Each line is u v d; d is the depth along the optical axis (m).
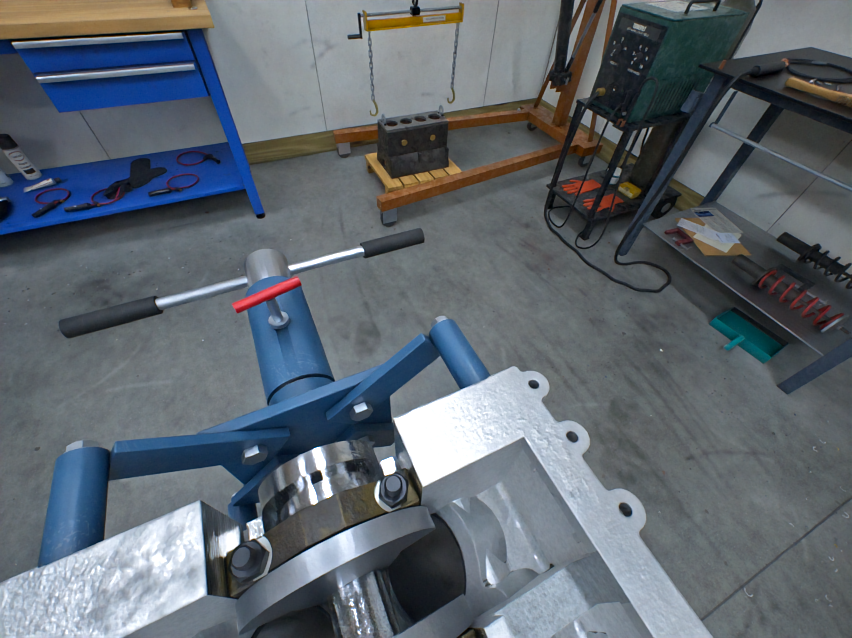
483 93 2.749
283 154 2.443
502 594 0.265
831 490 1.216
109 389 1.347
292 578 0.207
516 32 2.538
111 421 1.271
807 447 1.307
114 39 1.297
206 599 0.199
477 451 0.247
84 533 0.221
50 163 1.967
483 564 0.284
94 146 1.995
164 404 1.318
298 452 0.392
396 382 0.355
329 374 0.407
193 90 1.511
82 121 1.904
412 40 2.294
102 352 1.447
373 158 2.329
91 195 1.779
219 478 1.165
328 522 0.227
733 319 1.682
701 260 1.631
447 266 1.846
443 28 2.322
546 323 1.630
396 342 1.531
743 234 1.768
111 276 1.712
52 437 1.229
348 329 1.566
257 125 2.256
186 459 0.294
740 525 1.137
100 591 0.193
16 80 1.710
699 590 1.027
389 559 0.276
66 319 0.447
